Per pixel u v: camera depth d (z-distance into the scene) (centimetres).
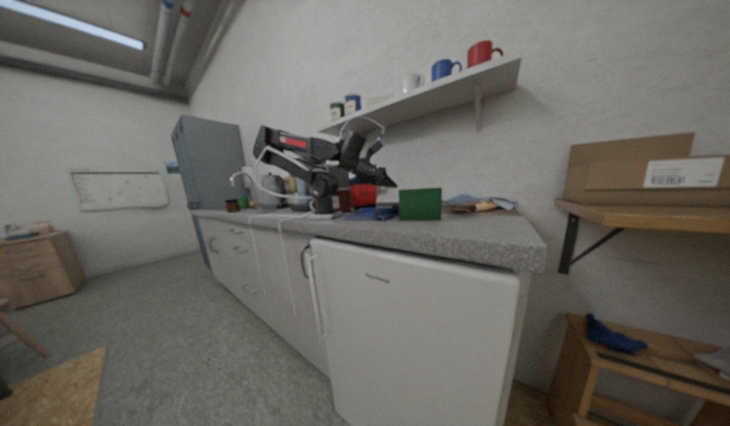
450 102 73.6
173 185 307.0
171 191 305.9
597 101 53.8
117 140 254.0
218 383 93.7
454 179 84.1
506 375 38.2
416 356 42.0
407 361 44.1
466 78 56.7
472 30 67.9
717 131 42.1
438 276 34.5
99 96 236.8
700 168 34.6
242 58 171.4
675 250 50.5
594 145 54.0
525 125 65.4
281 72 141.1
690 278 49.7
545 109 61.3
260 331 129.7
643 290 56.1
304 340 86.9
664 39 43.8
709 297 48.1
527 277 32.4
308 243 65.2
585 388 50.6
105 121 243.4
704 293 48.6
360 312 50.8
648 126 48.9
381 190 109.5
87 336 130.7
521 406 75.5
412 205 47.6
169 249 309.7
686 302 51.0
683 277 50.5
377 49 91.9
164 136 292.8
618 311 60.7
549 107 60.5
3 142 186.0
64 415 79.1
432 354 39.2
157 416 79.1
